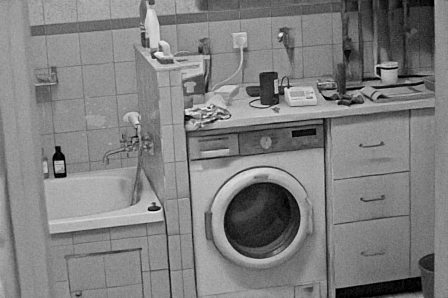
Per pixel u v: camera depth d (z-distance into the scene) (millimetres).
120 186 4456
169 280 4016
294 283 4259
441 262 1971
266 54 4622
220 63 4584
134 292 3992
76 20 4396
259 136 4073
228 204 4072
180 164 3883
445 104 1855
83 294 3947
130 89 4518
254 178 4062
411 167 4200
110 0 4409
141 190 4237
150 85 4012
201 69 4393
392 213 4229
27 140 1648
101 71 4471
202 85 4410
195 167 4046
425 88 4383
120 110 4530
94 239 3907
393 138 4152
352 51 4712
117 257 3944
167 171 3878
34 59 4393
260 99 4214
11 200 1665
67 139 4505
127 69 4495
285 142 4103
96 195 4492
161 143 3848
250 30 4580
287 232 4246
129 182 4412
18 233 1680
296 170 4145
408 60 4784
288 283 4253
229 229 4580
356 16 4677
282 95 4381
